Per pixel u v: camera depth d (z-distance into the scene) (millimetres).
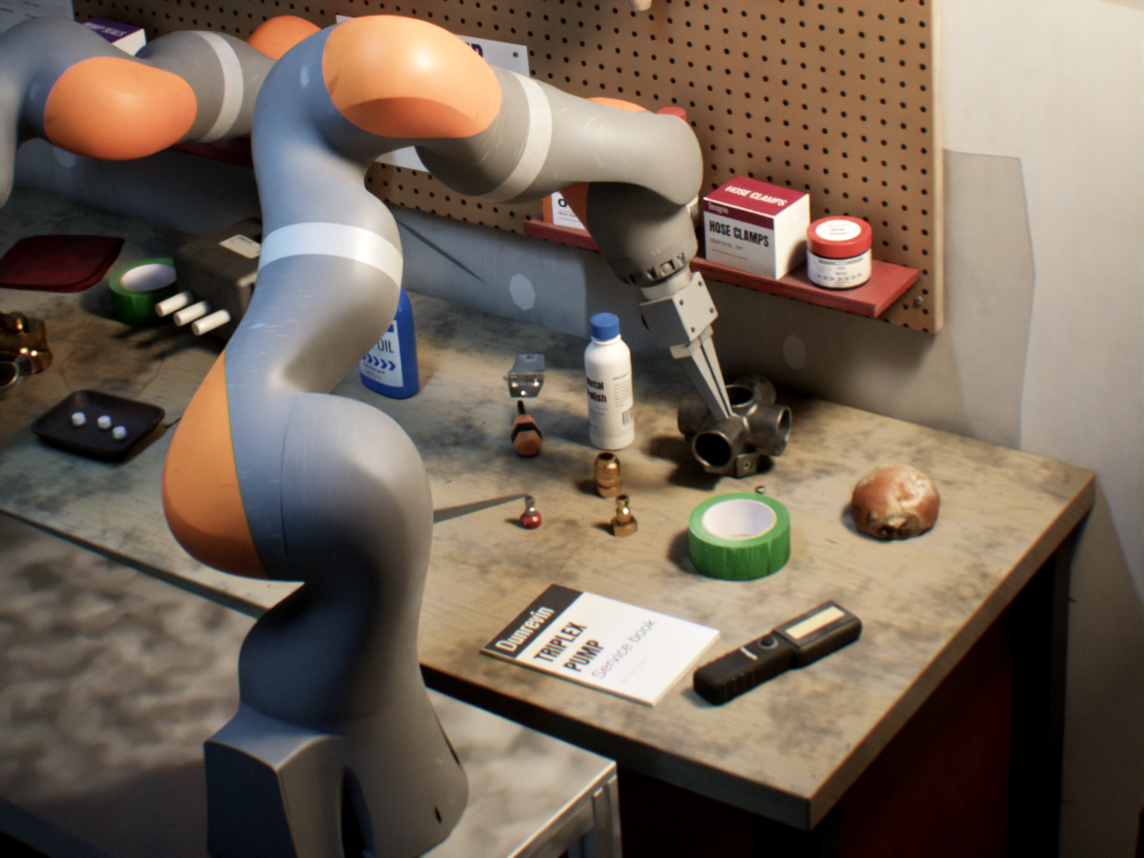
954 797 2997
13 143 2978
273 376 2376
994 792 3104
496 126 2624
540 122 2687
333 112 2527
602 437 3107
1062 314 2928
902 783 2856
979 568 2816
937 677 2695
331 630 2363
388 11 3337
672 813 2667
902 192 2970
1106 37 2764
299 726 2392
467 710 2648
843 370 3148
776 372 3212
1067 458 2997
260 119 2588
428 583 2886
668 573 2864
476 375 3308
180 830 2502
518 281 3412
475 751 2583
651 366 3292
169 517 2356
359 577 2329
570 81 3202
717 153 3108
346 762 2400
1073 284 2905
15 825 2577
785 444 3020
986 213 2941
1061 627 3038
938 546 2863
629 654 2720
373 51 2510
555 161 2707
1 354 3388
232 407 2354
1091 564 3032
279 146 2549
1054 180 2869
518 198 2722
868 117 2959
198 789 2560
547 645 2748
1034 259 2924
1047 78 2827
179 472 2349
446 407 3240
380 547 2320
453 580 2887
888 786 2825
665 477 3048
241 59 3171
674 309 2862
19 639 2825
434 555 2937
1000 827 3147
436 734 2479
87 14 3682
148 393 3333
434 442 3165
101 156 2974
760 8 2992
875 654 2690
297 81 2552
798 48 2981
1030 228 2912
